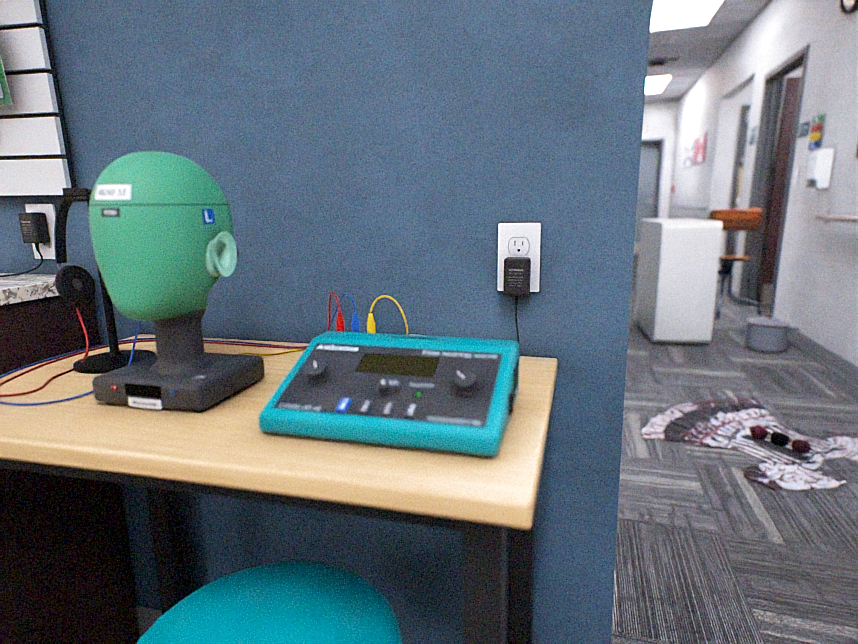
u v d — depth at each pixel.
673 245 3.835
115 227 0.659
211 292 1.101
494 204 0.914
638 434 2.490
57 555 1.131
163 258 0.673
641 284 4.528
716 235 3.775
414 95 0.912
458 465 0.557
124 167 0.665
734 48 6.207
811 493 1.992
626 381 3.215
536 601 1.050
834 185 3.515
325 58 0.940
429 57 0.893
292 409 0.627
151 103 1.047
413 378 0.648
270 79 0.974
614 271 0.885
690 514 1.862
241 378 0.777
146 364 0.792
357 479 0.533
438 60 0.890
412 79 0.908
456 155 0.914
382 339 0.729
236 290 1.085
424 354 0.685
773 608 1.445
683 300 3.900
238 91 0.995
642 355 3.746
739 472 2.142
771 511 1.879
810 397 2.931
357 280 1.010
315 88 0.955
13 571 1.048
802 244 3.961
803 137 4.061
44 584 1.109
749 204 5.233
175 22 1.000
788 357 3.657
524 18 0.844
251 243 1.054
